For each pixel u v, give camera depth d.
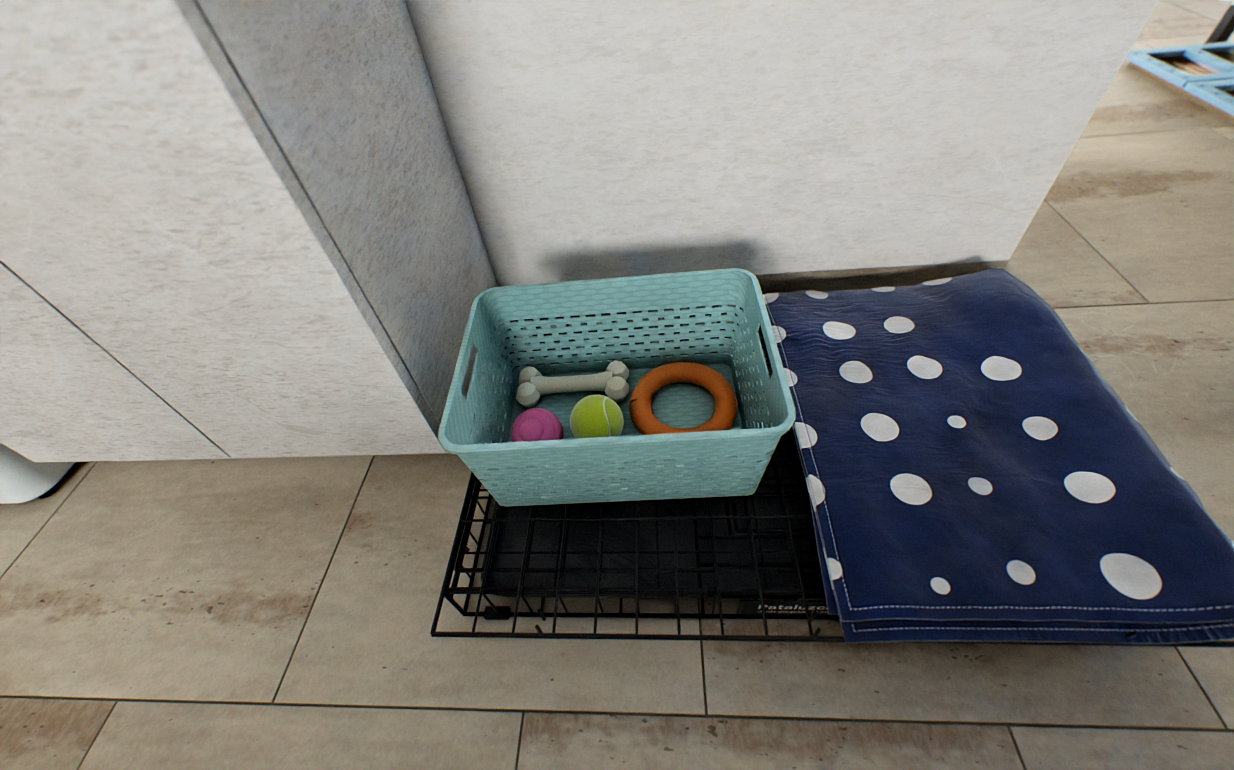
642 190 0.761
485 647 0.586
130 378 0.576
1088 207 1.022
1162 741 0.473
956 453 0.557
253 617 0.636
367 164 0.505
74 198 0.408
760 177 0.739
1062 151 0.695
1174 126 1.195
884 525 0.508
